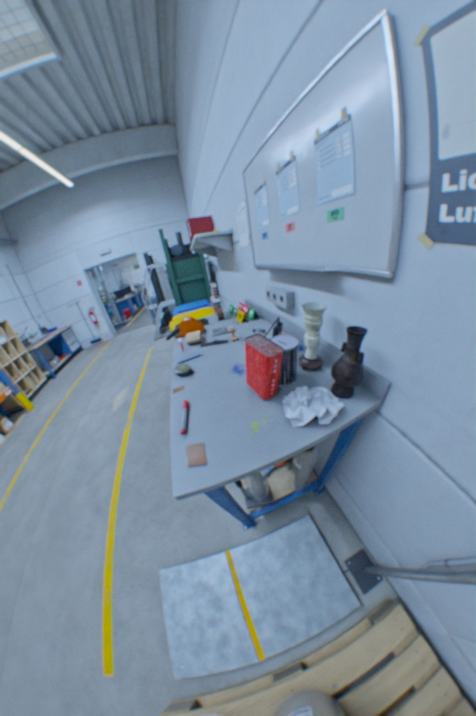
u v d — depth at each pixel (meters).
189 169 1.988
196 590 0.559
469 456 0.226
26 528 0.659
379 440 0.502
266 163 0.522
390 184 0.222
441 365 0.276
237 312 1.221
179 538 0.812
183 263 2.208
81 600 0.411
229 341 0.924
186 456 0.395
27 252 2.444
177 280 2.253
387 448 0.472
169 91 1.199
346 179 0.299
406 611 0.322
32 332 2.857
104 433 1.584
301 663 0.251
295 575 0.587
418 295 0.286
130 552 0.710
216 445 0.417
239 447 0.406
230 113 0.543
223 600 0.515
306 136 0.312
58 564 0.538
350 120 0.197
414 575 0.273
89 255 3.246
